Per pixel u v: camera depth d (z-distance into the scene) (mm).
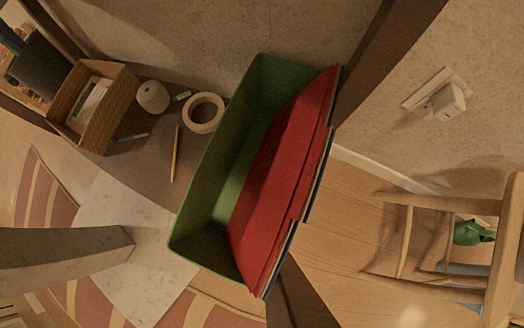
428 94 196
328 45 223
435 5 64
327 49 231
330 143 173
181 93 450
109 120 390
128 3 222
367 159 499
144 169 403
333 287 486
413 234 516
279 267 157
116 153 413
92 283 463
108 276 467
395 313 442
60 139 613
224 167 341
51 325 323
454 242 481
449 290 181
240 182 393
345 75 208
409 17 90
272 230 182
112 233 444
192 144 417
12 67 194
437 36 118
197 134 422
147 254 495
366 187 560
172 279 478
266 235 189
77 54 384
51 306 392
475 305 190
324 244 521
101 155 401
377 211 541
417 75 186
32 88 337
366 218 536
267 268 160
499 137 144
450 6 75
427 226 519
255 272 171
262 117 428
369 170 555
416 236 513
